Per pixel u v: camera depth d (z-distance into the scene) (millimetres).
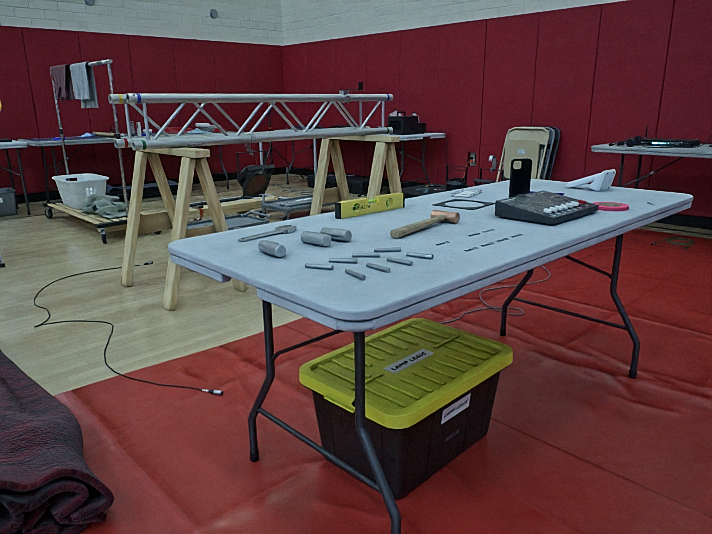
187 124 3417
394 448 1526
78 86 4915
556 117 5632
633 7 4926
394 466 1552
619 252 2233
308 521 1530
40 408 1869
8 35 6131
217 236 1573
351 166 7947
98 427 1987
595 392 2187
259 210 5542
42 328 2879
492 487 1656
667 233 4760
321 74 8014
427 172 6972
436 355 1818
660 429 1938
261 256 1363
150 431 1959
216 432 1949
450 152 6659
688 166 4865
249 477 1713
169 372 2389
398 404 1523
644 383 2253
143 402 2151
